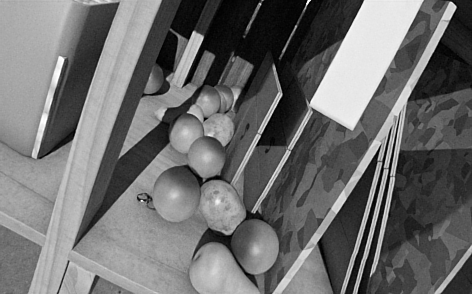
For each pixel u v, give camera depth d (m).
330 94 0.260
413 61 0.359
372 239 0.480
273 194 0.607
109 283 0.529
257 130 0.512
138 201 0.465
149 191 0.500
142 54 0.292
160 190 0.440
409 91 0.355
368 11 0.246
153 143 0.626
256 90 0.711
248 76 1.051
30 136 0.391
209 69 1.041
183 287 0.376
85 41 0.408
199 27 0.914
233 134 0.740
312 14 1.015
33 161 0.403
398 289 0.502
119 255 0.364
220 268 0.367
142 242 0.403
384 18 0.248
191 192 0.451
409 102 0.737
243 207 0.496
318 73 0.687
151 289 0.348
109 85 0.288
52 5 0.354
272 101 0.504
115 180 0.474
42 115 0.389
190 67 0.940
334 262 0.535
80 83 0.452
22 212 0.332
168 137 0.678
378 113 0.384
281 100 0.707
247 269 0.432
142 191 0.490
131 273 0.352
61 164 0.432
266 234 0.447
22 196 0.348
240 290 0.379
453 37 1.004
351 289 0.493
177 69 0.938
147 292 0.347
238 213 0.474
